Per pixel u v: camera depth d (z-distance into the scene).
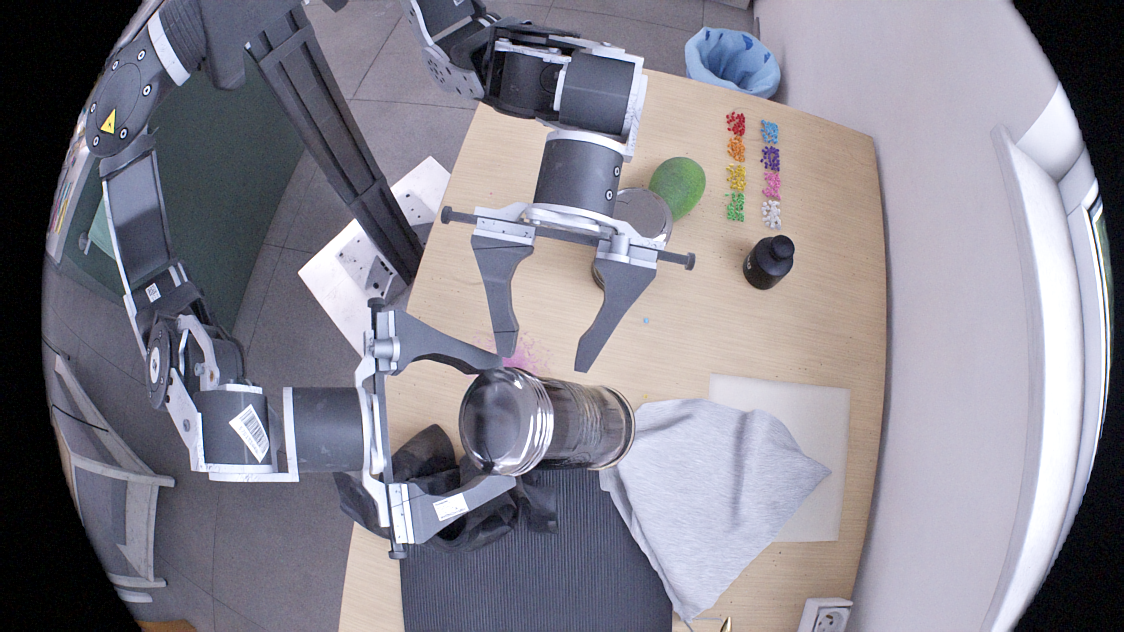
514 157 0.690
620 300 0.352
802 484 0.564
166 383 0.258
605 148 0.332
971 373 0.442
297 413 0.277
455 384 0.598
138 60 0.214
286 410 0.275
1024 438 0.319
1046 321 0.306
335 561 1.193
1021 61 0.303
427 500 0.318
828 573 0.539
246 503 1.218
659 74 0.747
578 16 1.777
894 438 0.581
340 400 0.298
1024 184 0.352
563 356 0.612
